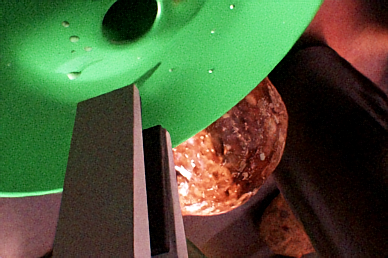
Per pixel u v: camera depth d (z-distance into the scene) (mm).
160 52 222
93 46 193
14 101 207
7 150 218
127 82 225
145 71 226
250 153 290
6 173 223
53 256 133
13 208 352
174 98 242
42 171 231
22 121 215
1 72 197
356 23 383
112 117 154
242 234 491
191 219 443
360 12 378
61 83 211
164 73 231
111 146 148
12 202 348
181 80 238
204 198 297
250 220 482
